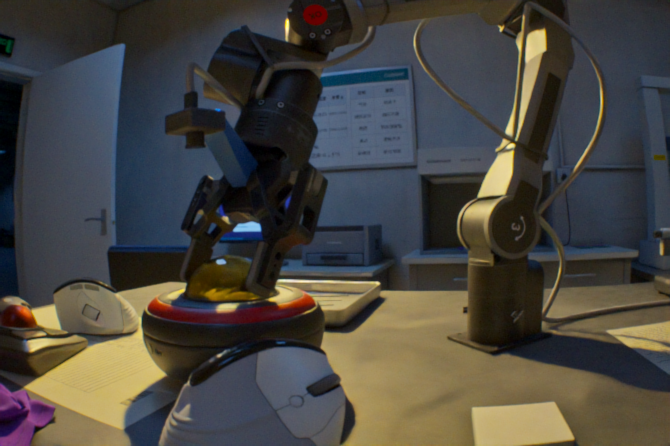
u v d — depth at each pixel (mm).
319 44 411
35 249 2527
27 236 2552
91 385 307
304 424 201
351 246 2325
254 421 193
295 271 2192
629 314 465
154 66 3262
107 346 427
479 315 426
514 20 457
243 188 375
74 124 2427
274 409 201
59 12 2729
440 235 2538
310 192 337
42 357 312
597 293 631
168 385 330
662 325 385
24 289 2641
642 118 1928
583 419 226
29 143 2554
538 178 414
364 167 2725
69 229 2430
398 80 2656
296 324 311
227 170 365
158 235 3228
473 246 459
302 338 313
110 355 396
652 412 203
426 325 537
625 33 2180
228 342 283
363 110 2726
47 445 193
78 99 2424
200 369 216
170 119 320
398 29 2664
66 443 202
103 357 387
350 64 2764
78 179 2409
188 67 327
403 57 2658
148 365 377
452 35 2559
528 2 402
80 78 2426
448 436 239
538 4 405
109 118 2348
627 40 2179
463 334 465
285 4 2906
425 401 300
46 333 345
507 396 289
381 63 2702
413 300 713
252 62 394
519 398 282
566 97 2346
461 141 2558
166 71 3220
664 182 1832
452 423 257
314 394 219
